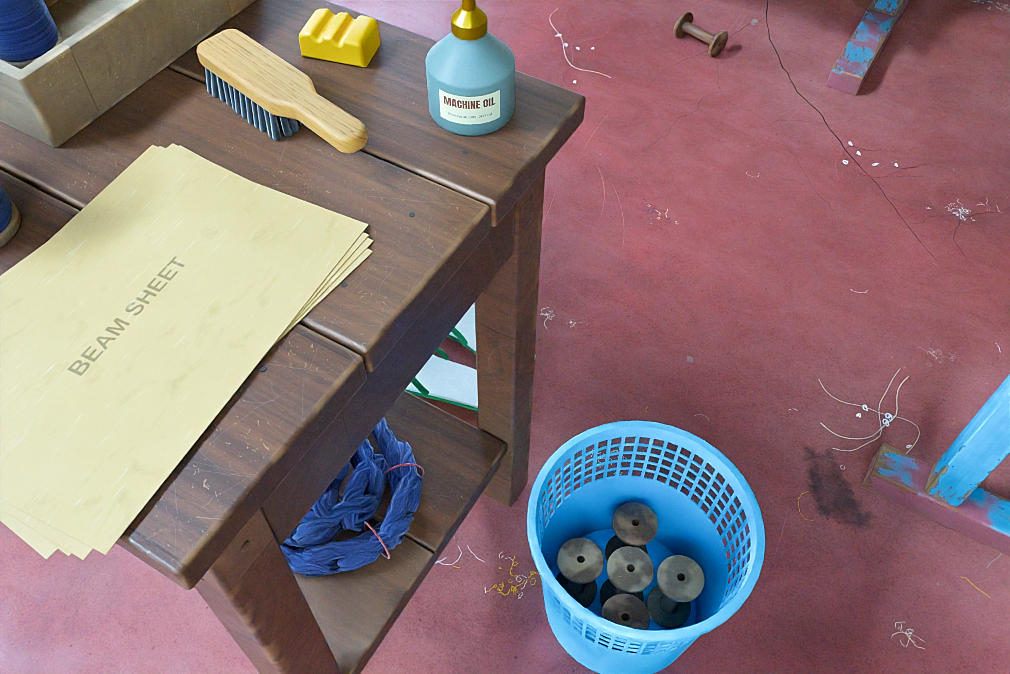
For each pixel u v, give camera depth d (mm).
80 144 736
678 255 1633
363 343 613
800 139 1830
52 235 674
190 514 535
